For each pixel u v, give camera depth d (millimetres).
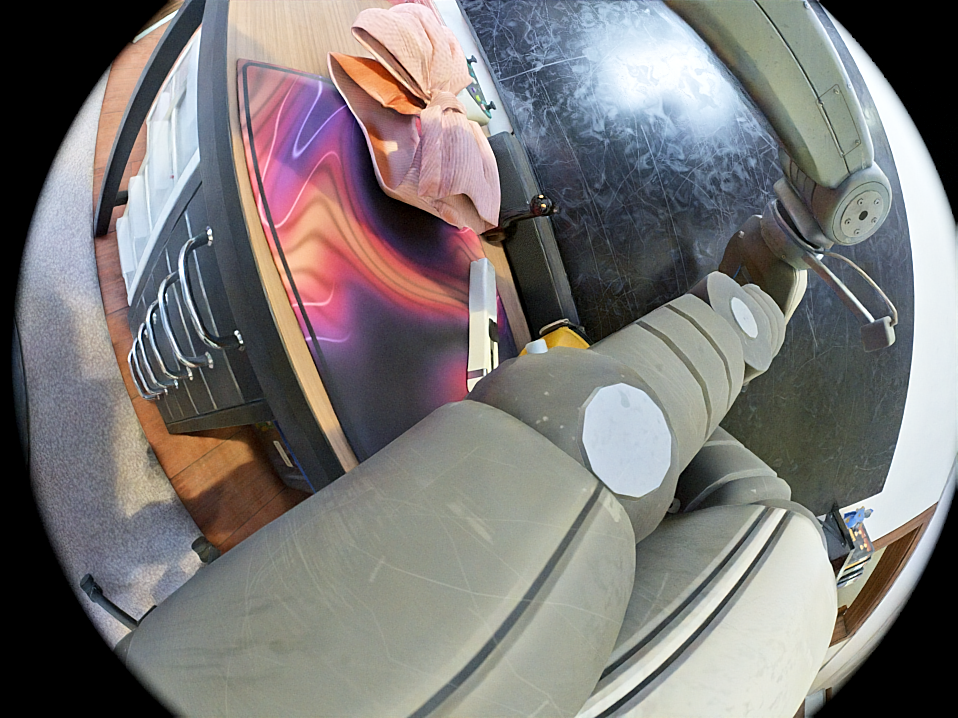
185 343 335
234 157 138
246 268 157
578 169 518
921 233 290
